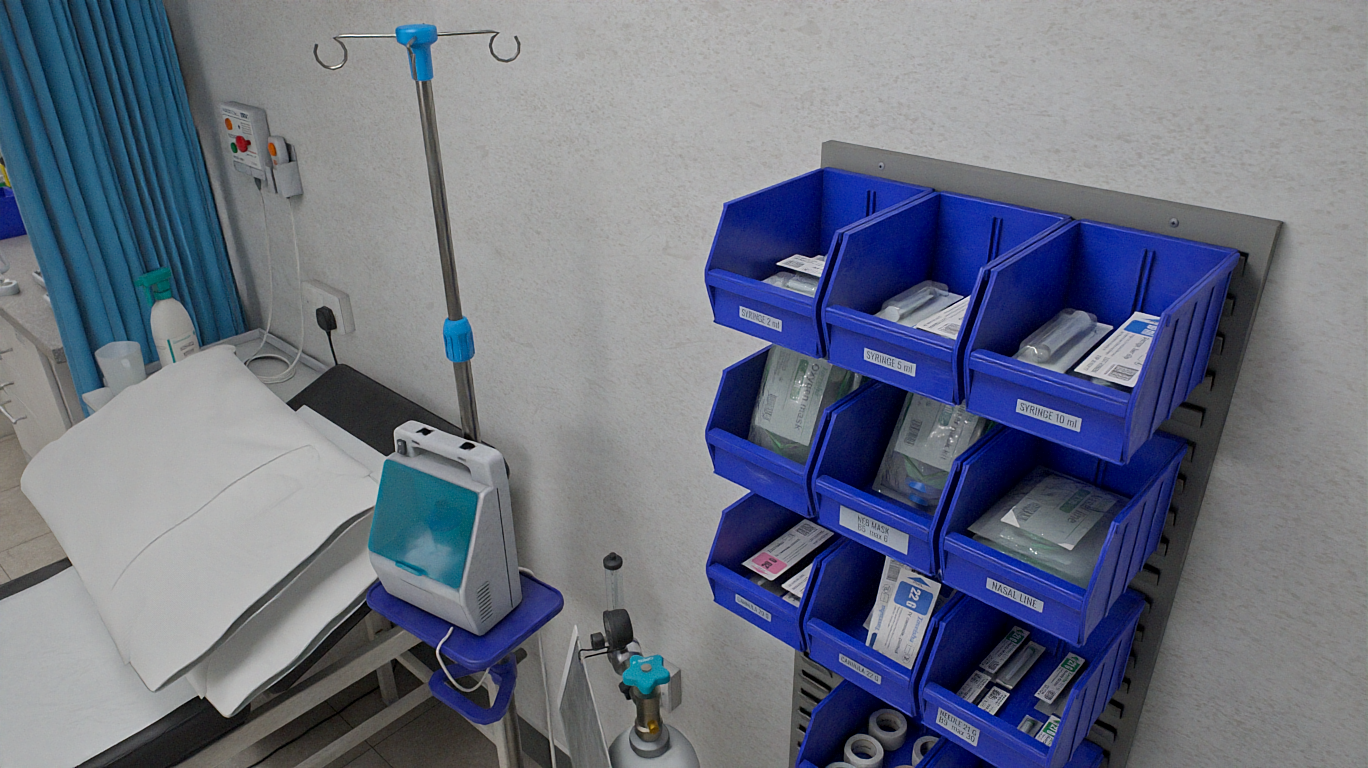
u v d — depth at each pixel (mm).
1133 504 822
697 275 1322
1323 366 832
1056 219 913
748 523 1194
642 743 1263
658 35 1216
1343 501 860
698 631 1627
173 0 2161
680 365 1414
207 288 2348
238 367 1725
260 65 1985
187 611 1375
